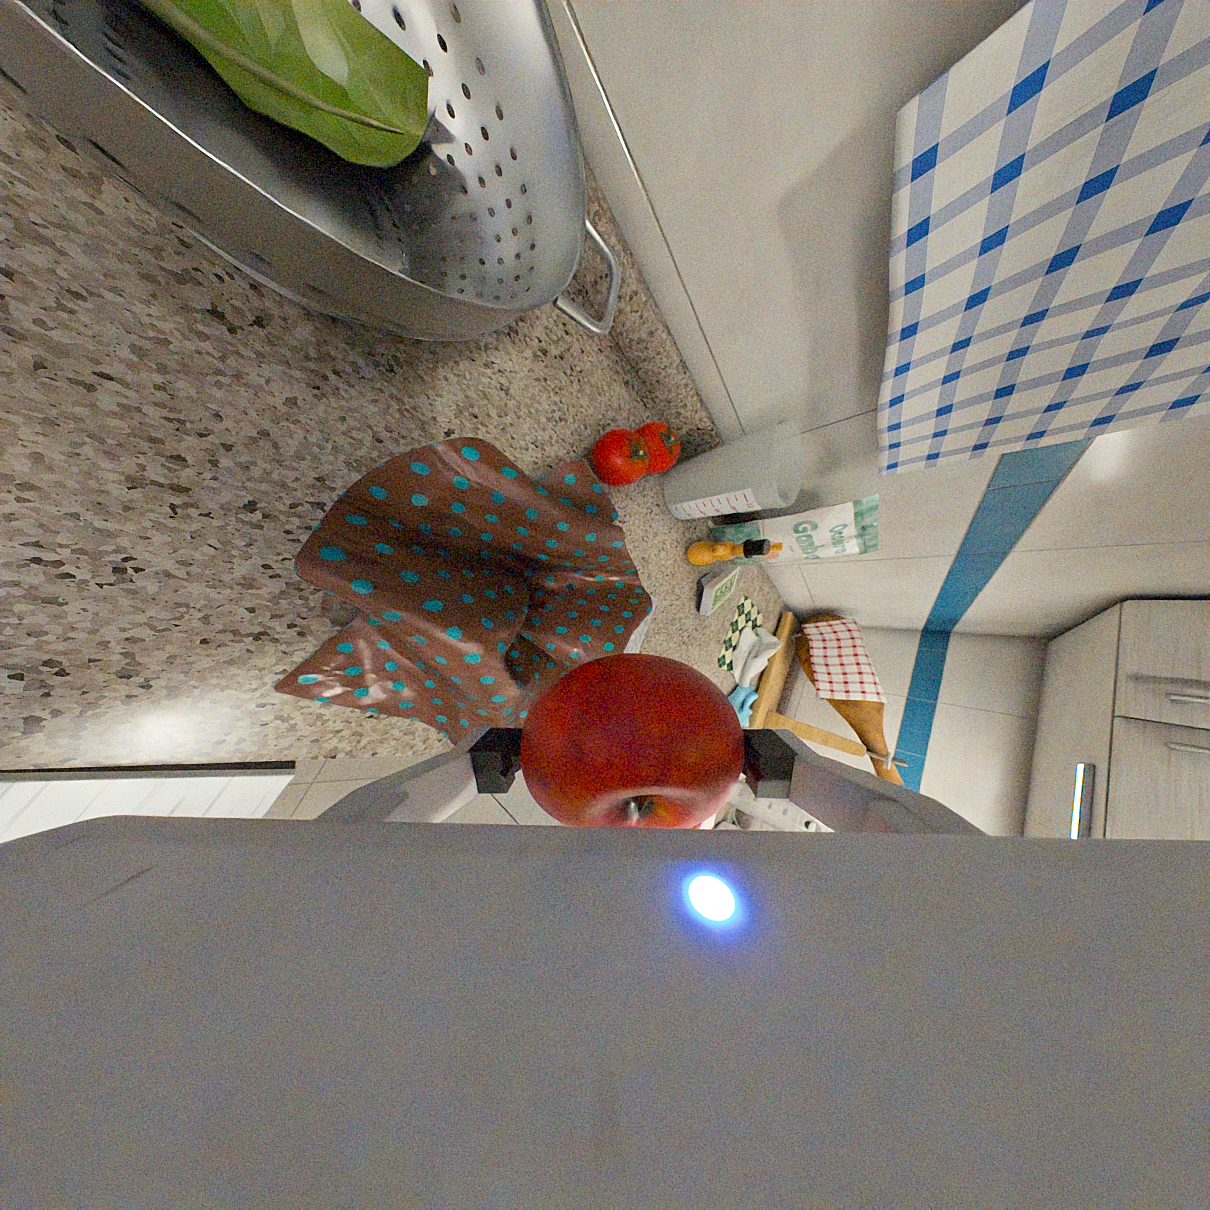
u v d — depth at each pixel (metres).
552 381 0.285
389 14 0.142
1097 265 0.180
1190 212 0.158
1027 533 0.453
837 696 0.804
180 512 0.155
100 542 0.141
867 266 0.238
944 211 0.177
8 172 0.115
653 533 0.431
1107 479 0.349
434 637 0.171
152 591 0.153
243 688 0.180
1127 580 0.495
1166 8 0.120
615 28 0.175
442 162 0.172
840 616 0.908
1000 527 0.455
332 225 0.164
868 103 0.177
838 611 0.929
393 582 0.156
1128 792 0.441
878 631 0.970
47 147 0.119
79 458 0.134
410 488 0.184
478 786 0.083
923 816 0.053
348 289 0.125
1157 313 0.196
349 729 0.220
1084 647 0.598
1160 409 0.240
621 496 0.374
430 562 0.182
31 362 0.124
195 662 0.166
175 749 0.167
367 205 0.172
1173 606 0.486
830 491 0.472
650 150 0.212
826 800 0.069
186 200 0.100
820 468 0.435
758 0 0.159
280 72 0.141
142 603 0.152
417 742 0.255
